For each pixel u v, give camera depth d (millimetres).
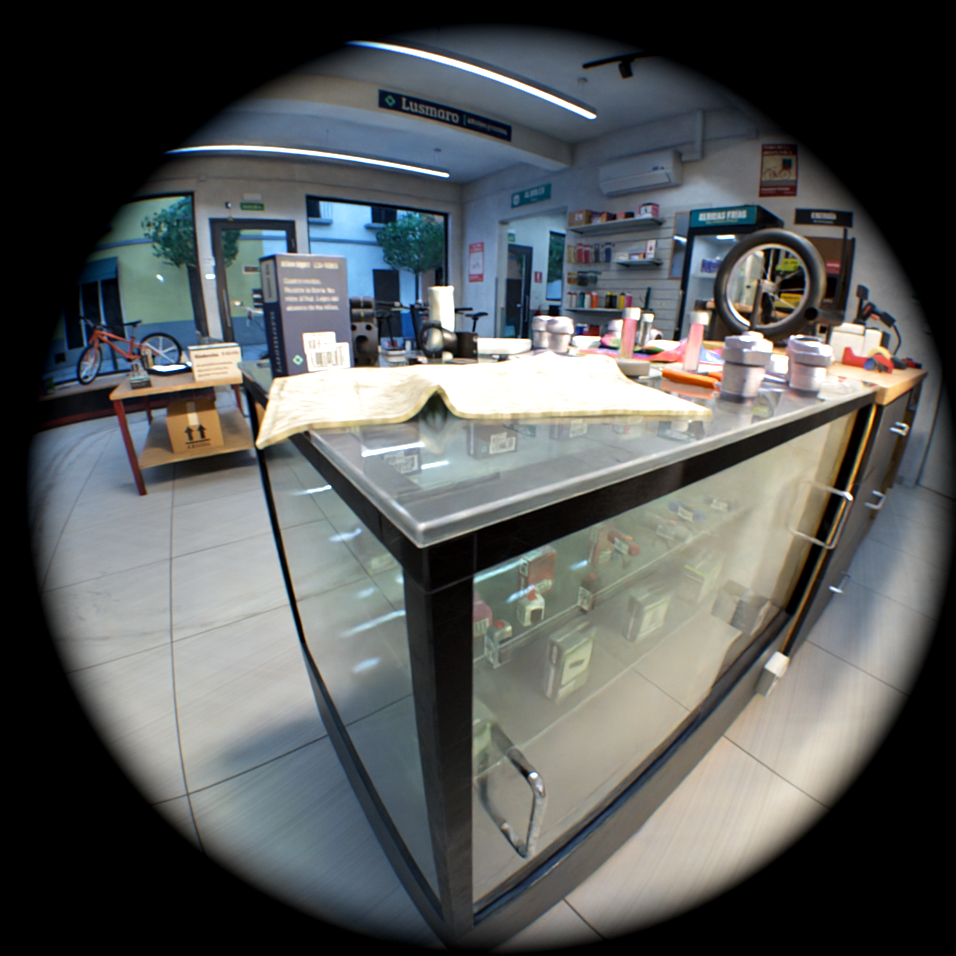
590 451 264
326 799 834
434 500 190
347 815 806
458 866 283
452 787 231
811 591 929
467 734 219
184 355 2959
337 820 794
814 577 909
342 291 438
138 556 1656
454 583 172
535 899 481
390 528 182
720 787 867
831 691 1100
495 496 196
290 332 410
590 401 342
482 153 4798
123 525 1893
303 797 833
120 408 2009
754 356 358
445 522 170
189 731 945
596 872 713
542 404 326
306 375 362
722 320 1104
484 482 211
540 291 7827
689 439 297
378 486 203
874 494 1090
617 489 224
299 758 920
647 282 4127
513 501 191
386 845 584
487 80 3011
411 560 169
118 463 2699
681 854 733
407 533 166
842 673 1160
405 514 176
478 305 6542
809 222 2812
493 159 5005
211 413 2416
